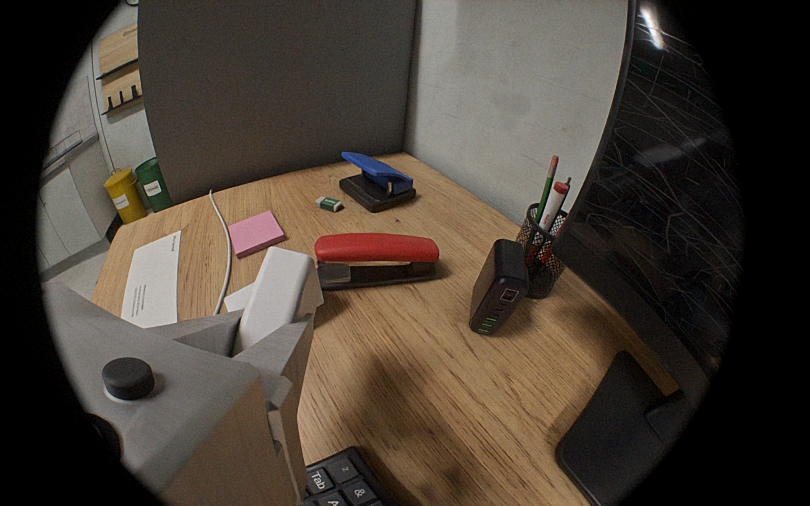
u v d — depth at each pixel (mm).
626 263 124
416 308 259
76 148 596
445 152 538
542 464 117
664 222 91
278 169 513
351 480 108
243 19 276
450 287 285
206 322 72
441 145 542
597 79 210
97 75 594
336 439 145
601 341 215
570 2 177
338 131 540
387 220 384
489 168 446
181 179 384
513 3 253
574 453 110
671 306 87
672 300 87
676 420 66
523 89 322
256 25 299
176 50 235
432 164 591
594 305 262
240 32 291
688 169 67
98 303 168
